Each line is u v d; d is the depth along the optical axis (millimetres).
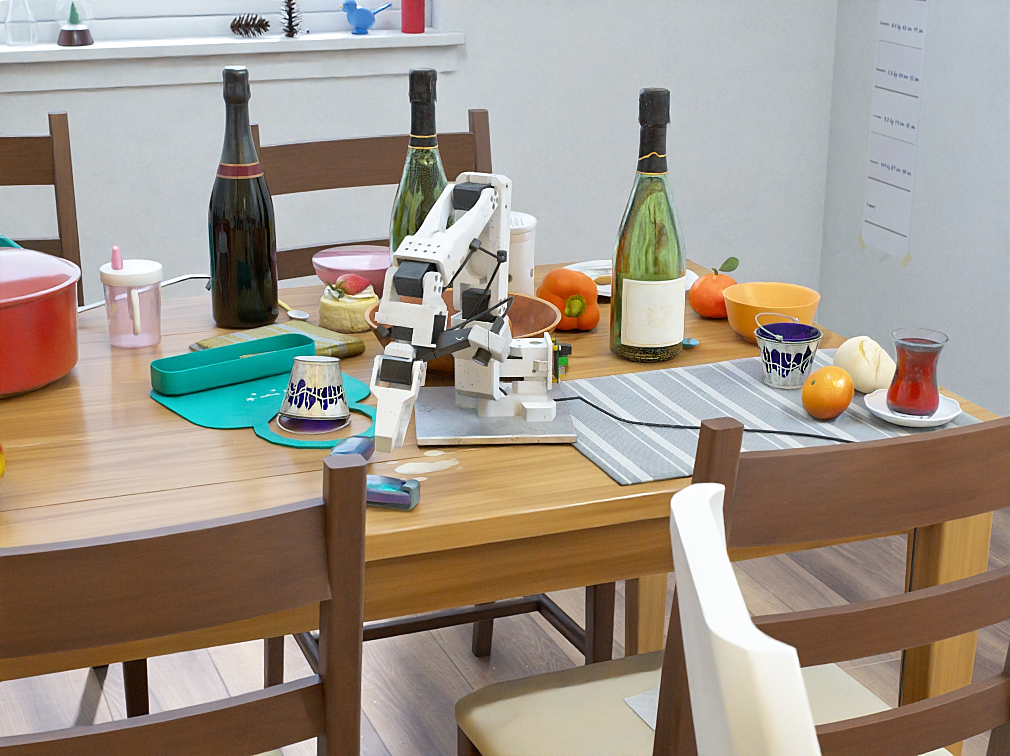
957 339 3892
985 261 3764
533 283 2216
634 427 1805
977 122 3738
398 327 1610
